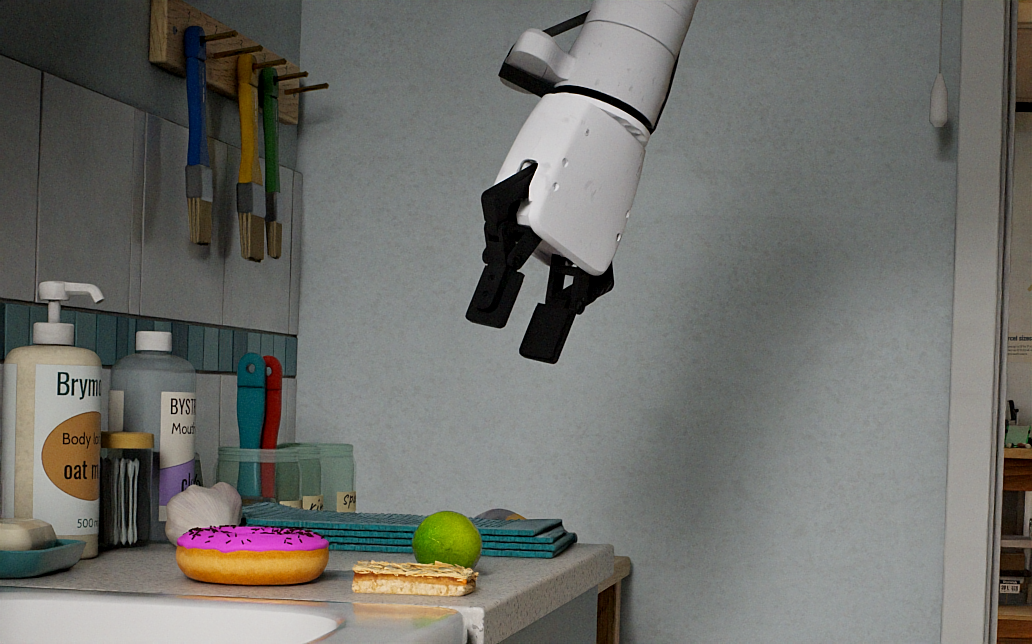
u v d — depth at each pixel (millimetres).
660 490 2469
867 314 2432
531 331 1445
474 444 2494
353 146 2498
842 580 2447
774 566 2456
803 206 2436
